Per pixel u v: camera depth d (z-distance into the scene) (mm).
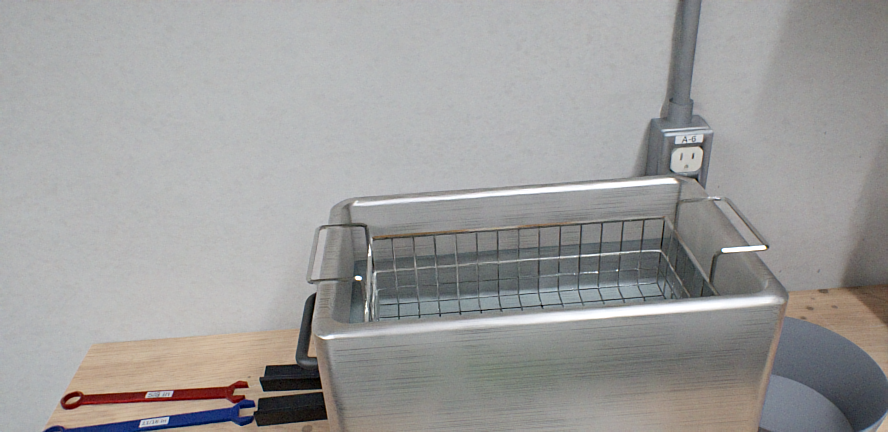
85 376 863
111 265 874
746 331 492
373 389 500
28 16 723
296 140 805
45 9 721
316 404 782
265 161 816
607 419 527
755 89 803
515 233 659
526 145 823
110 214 839
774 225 896
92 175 813
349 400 504
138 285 891
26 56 743
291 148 810
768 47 780
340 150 814
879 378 691
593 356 496
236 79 767
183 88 769
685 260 592
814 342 761
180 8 727
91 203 831
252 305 915
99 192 824
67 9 722
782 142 838
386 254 663
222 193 833
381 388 500
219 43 747
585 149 830
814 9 761
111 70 755
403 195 641
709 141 779
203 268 883
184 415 788
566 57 774
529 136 818
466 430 525
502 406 515
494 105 797
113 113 778
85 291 891
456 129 809
